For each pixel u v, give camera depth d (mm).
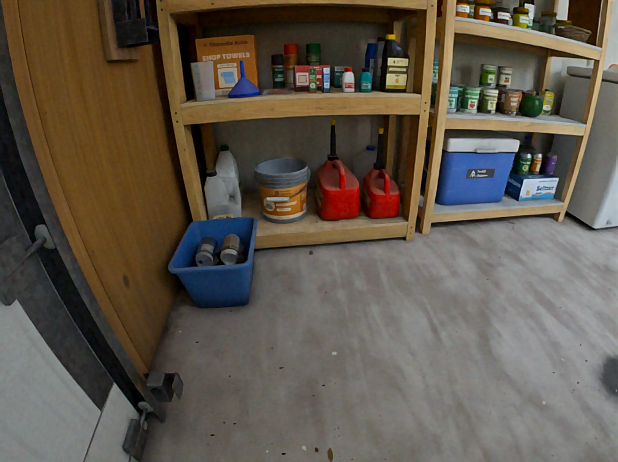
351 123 1551
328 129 1551
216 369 791
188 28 1134
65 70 482
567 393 666
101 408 462
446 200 1414
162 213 989
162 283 942
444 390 726
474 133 1385
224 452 589
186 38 1239
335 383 760
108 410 484
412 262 1234
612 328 838
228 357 829
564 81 1559
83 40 527
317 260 1256
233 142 1513
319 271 1191
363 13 1246
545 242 1342
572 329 861
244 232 1182
